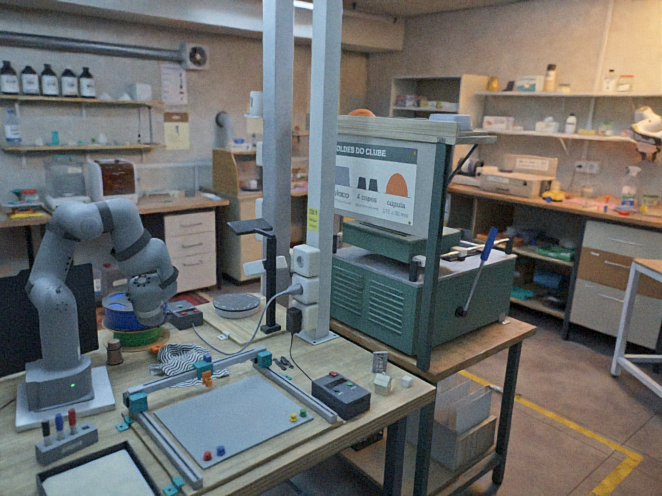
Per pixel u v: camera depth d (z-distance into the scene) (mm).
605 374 3120
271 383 1408
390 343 1764
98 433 1201
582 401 2821
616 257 3223
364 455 2065
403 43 5052
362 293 1835
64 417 1237
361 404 1301
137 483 1030
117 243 1307
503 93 4074
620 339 3018
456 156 4394
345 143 1754
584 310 3418
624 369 3192
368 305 1821
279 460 1130
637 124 3103
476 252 2007
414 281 1649
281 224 1988
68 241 1332
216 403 1297
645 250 3098
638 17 3549
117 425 1223
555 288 3991
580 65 3861
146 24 3936
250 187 4284
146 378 1435
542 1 4006
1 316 1375
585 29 3804
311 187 1592
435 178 1484
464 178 4156
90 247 4039
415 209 1564
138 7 3426
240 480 1068
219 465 1091
